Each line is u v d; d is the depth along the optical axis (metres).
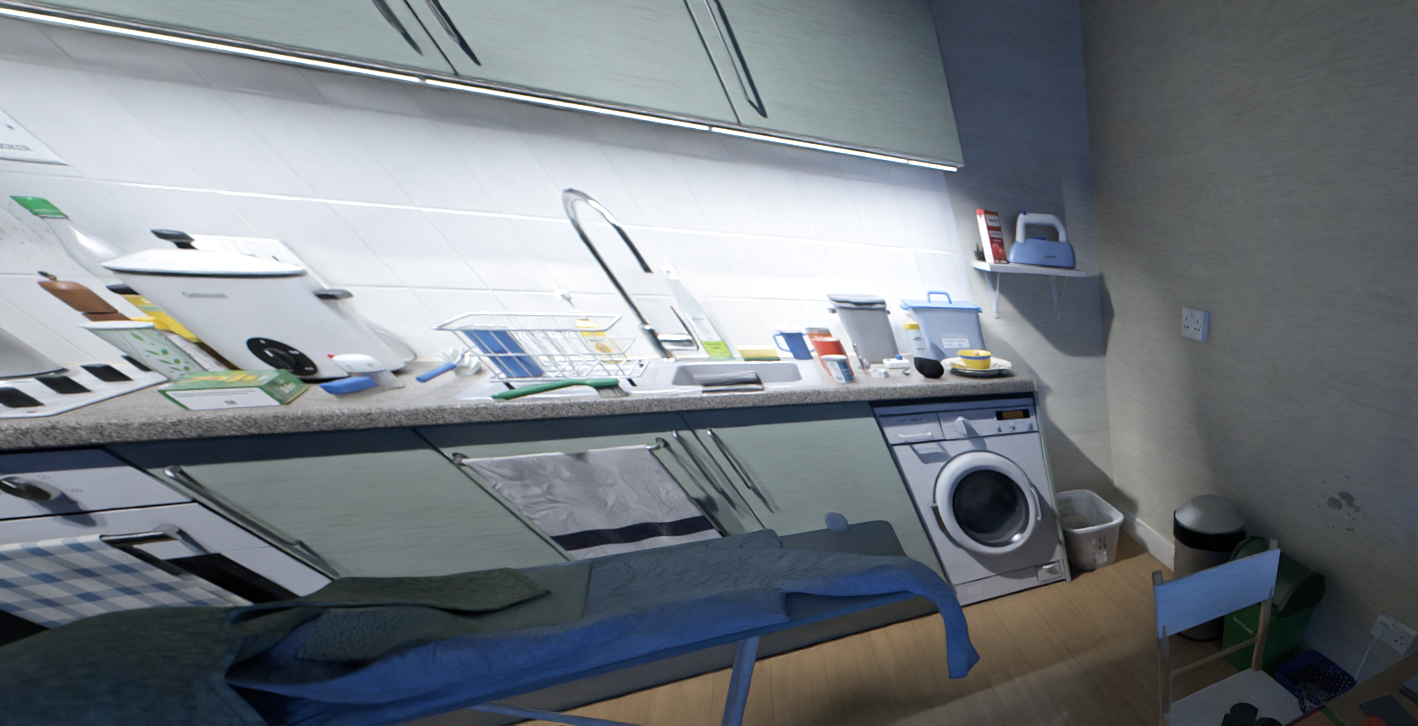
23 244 0.888
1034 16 1.404
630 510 1.217
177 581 0.915
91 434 0.802
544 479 1.098
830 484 1.474
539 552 1.208
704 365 1.402
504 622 0.577
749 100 1.080
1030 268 1.627
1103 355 2.160
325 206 1.016
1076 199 1.739
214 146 0.924
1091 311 2.012
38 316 0.932
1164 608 0.874
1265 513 1.692
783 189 1.345
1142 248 1.655
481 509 1.108
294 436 0.917
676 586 0.666
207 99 0.896
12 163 0.846
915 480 1.621
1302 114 1.043
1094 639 1.983
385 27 0.831
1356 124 0.966
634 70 0.982
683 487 1.251
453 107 1.025
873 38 1.120
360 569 1.065
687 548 0.754
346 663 0.479
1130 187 1.580
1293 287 1.234
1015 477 1.780
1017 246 1.604
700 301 1.391
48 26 0.801
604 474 1.146
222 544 0.946
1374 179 0.980
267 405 0.899
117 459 0.835
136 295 0.889
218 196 0.953
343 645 0.475
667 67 1.000
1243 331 1.433
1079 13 1.451
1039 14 1.407
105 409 0.831
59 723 0.393
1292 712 1.128
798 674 1.697
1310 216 1.121
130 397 0.880
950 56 1.364
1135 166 1.522
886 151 1.248
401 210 1.064
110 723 0.405
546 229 1.179
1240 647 1.126
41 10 0.716
